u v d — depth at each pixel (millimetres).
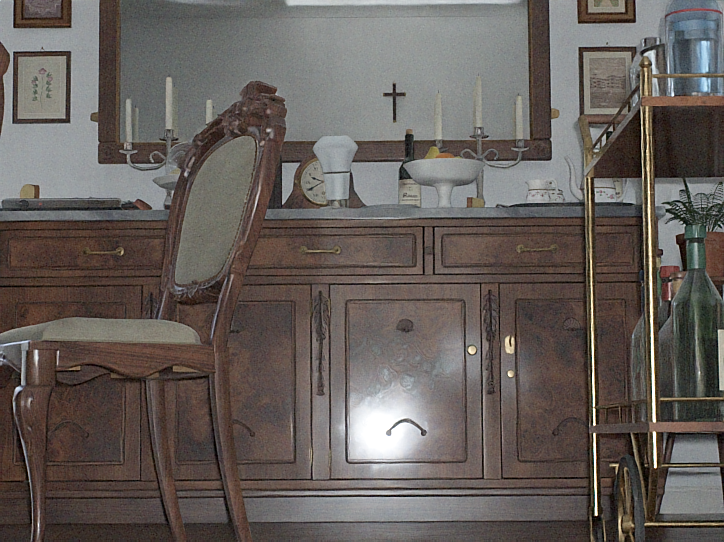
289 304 4926
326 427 4893
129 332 3514
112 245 4948
